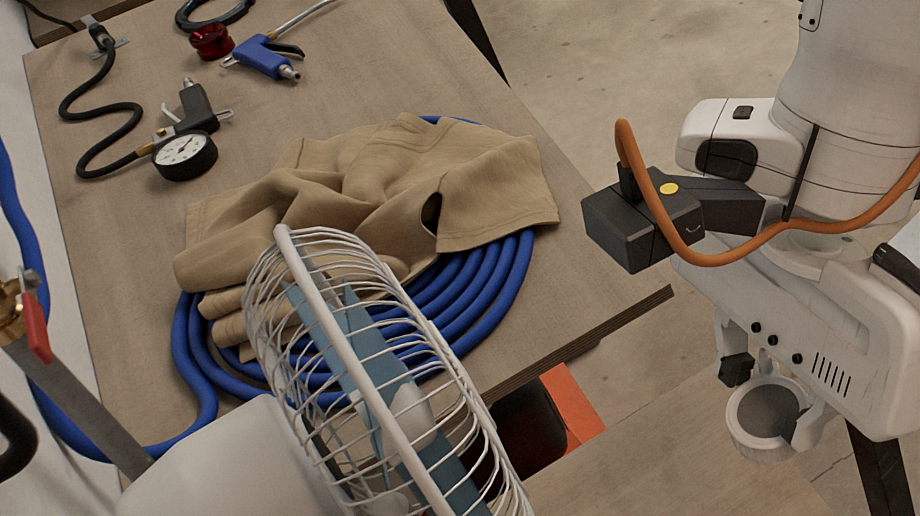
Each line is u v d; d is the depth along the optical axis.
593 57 2.992
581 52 3.015
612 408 2.161
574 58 3.000
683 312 2.312
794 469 0.970
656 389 2.180
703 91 2.826
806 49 0.620
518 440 1.509
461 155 1.272
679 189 0.579
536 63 3.006
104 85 1.508
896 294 0.626
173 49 1.550
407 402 0.711
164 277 1.220
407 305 0.684
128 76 1.516
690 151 0.627
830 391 0.643
